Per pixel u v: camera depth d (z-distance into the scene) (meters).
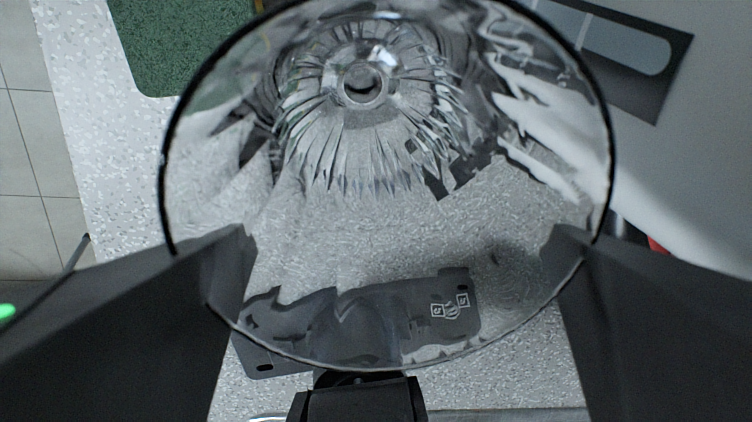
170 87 0.230
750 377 0.051
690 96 0.110
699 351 0.060
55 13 0.237
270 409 0.416
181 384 0.085
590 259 0.094
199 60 0.225
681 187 0.117
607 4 0.137
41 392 0.051
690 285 0.069
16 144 1.193
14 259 1.370
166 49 0.221
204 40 0.220
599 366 0.090
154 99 0.264
